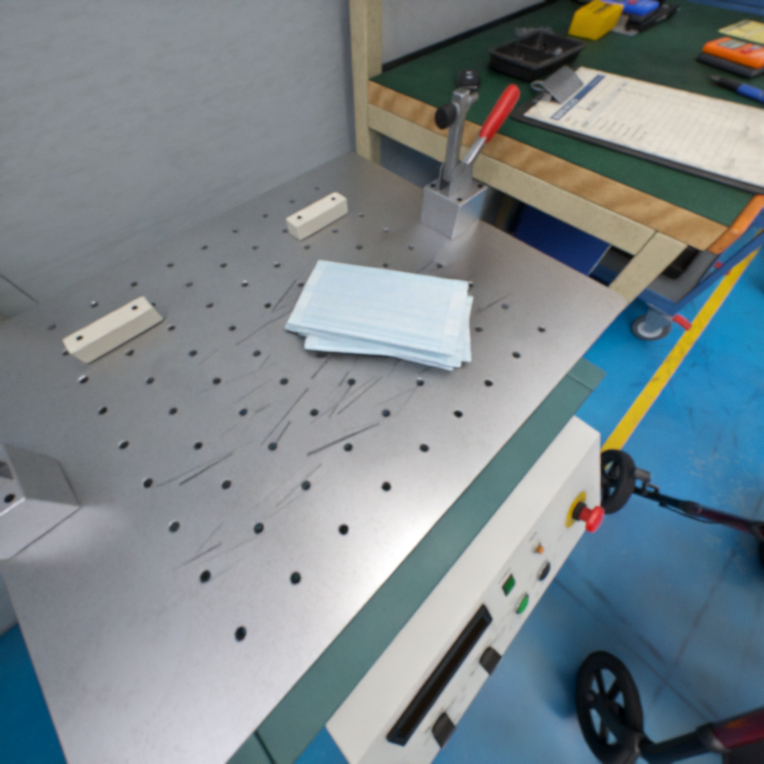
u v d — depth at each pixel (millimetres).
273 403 310
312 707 289
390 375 323
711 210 335
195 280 392
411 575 338
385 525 256
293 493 268
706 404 1156
